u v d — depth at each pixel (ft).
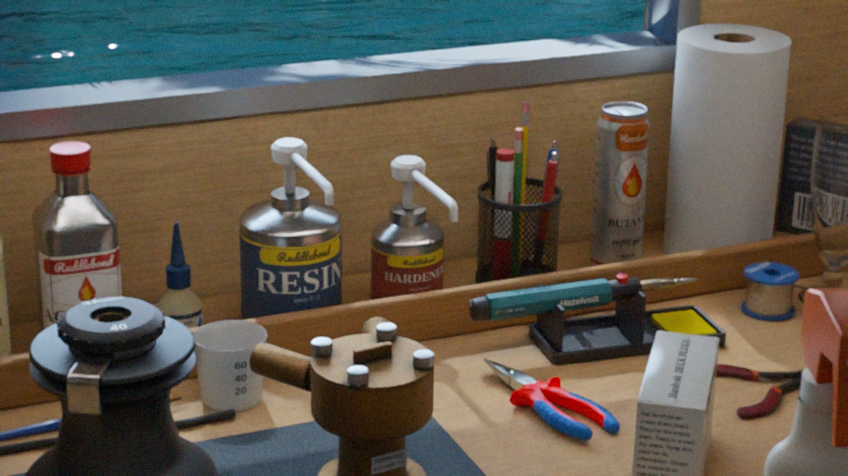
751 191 5.512
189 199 5.245
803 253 5.532
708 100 5.415
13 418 4.574
